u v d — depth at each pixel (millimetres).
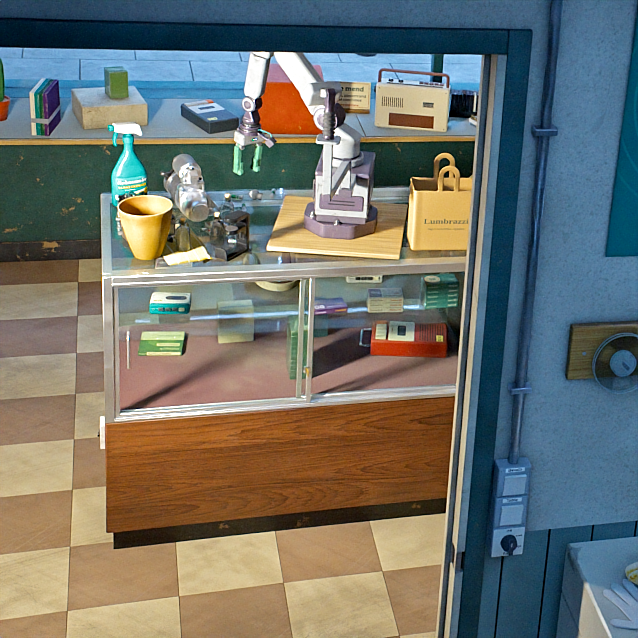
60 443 5043
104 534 4615
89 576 4431
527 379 2907
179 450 4445
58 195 6172
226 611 4337
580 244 2816
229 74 8699
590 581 2924
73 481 4854
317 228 4478
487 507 2991
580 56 2653
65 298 5978
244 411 4455
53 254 6262
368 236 4518
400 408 4615
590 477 3053
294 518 4701
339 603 4410
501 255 2760
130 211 4273
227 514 4586
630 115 2728
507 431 2944
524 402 2928
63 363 5518
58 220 6216
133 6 2387
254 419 4477
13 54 8609
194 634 4238
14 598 4322
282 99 6315
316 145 6410
